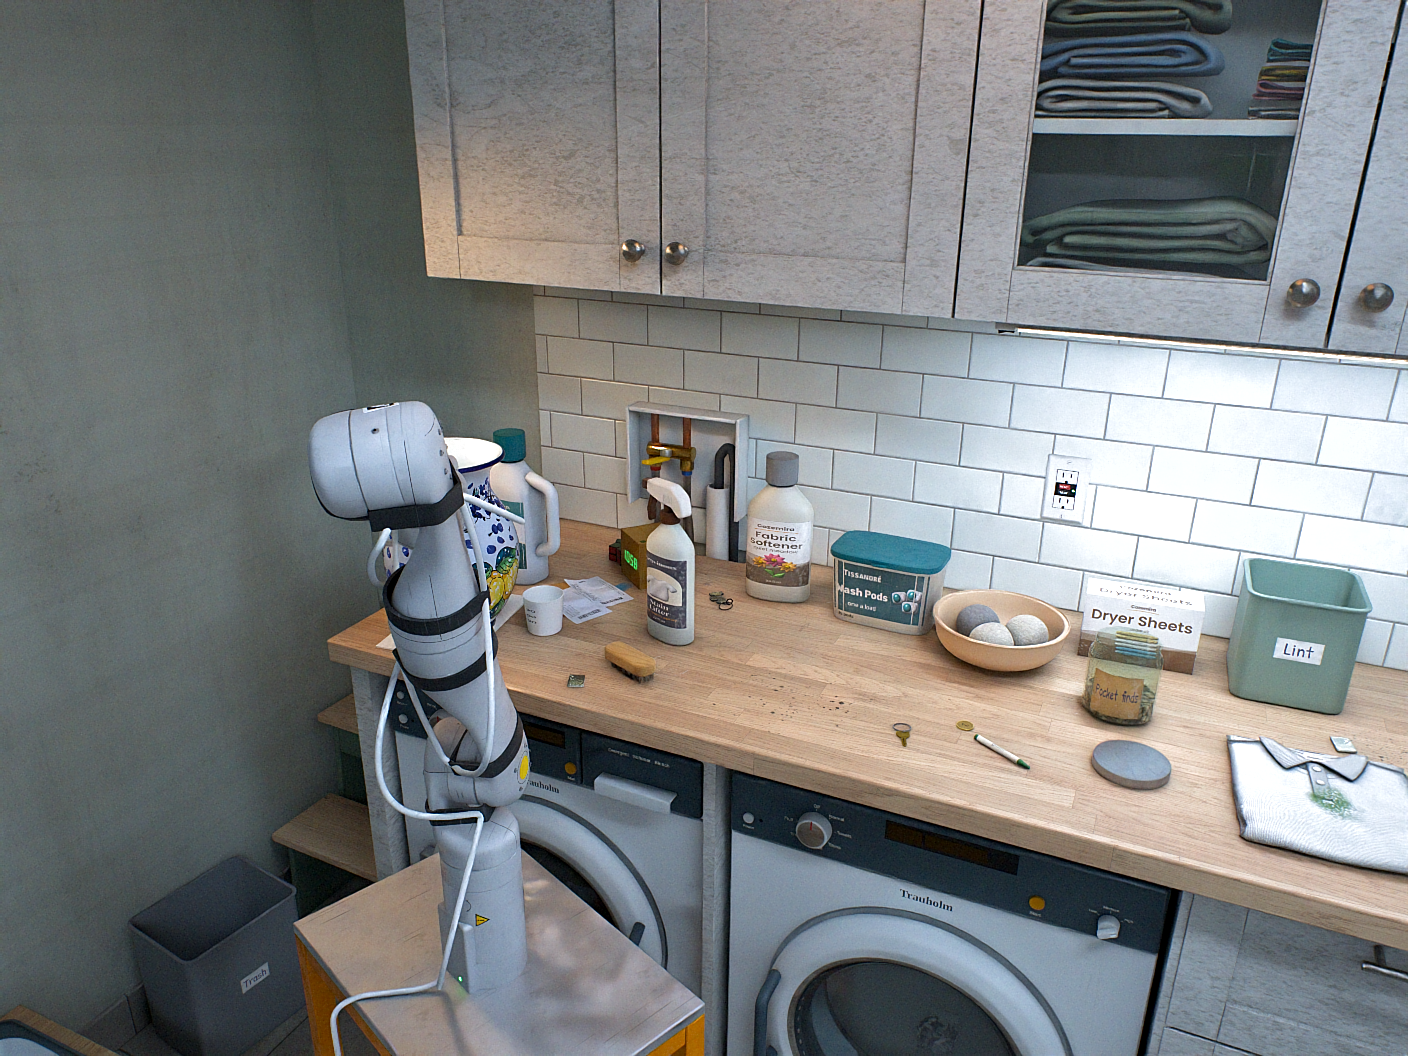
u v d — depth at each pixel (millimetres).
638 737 1512
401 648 1010
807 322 1884
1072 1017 1446
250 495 2178
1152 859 1237
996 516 1854
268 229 2110
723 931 1682
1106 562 1799
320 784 2511
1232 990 1305
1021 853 1389
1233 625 1659
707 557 2067
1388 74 1171
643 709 1534
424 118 1707
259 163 2065
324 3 2100
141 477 1940
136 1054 2080
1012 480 1821
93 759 1944
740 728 1488
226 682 2200
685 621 1701
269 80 2055
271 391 2184
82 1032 2008
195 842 2194
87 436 1831
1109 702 1490
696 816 1606
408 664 1022
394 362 2326
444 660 1007
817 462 1965
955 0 1324
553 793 1729
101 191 1782
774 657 1685
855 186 1460
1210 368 1632
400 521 898
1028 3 1292
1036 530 1832
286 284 2174
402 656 1021
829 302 1522
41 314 1723
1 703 1768
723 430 2019
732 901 1640
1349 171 1211
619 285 1657
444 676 1021
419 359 2294
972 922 1464
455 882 1194
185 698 2111
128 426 1899
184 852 2172
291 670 2364
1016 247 1394
